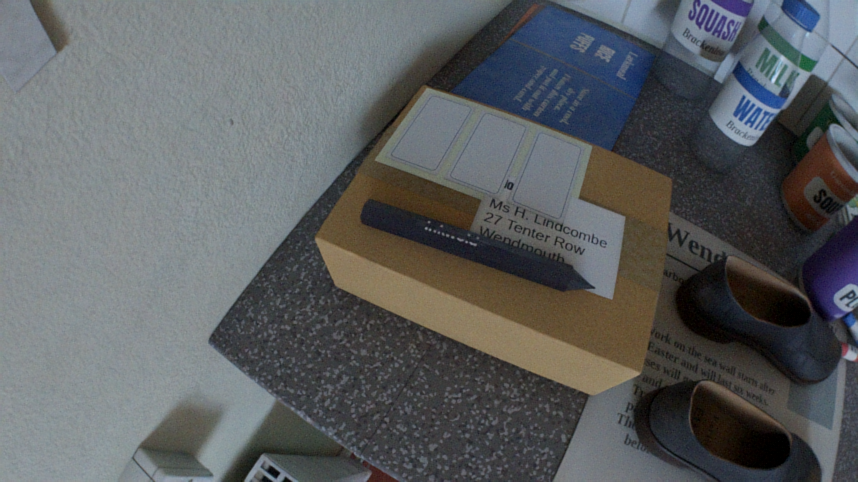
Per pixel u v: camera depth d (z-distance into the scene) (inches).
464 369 10.56
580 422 9.81
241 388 13.88
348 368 10.50
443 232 8.70
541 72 15.77
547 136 10.77
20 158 3.87
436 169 10.11
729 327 9.92
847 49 10.76
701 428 8.84
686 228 12.79
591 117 14.58
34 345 5.10
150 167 6.59
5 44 2.74
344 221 9.41
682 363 10.51
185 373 10.31
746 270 10.19
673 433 8.01
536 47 16.69
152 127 6.20
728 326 9.90
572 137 10.85
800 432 9.02
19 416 4.86
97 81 4.67
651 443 8.92
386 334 10.98
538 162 10.30
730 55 16.18
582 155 10.48
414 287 8.95
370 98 12.84
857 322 10.25
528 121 11.06
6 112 3.33
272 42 7.86
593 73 16.00
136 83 5.41
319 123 11.09
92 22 4.01
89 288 6.19
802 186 12.29
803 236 12.93
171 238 7.94
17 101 3.44
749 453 8.60
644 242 9.26
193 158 7.55
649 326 8.24
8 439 4.56
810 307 8.99
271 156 9.92
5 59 2.85
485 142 10.58
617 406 9.98
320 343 10.80
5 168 3.66
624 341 8.09
